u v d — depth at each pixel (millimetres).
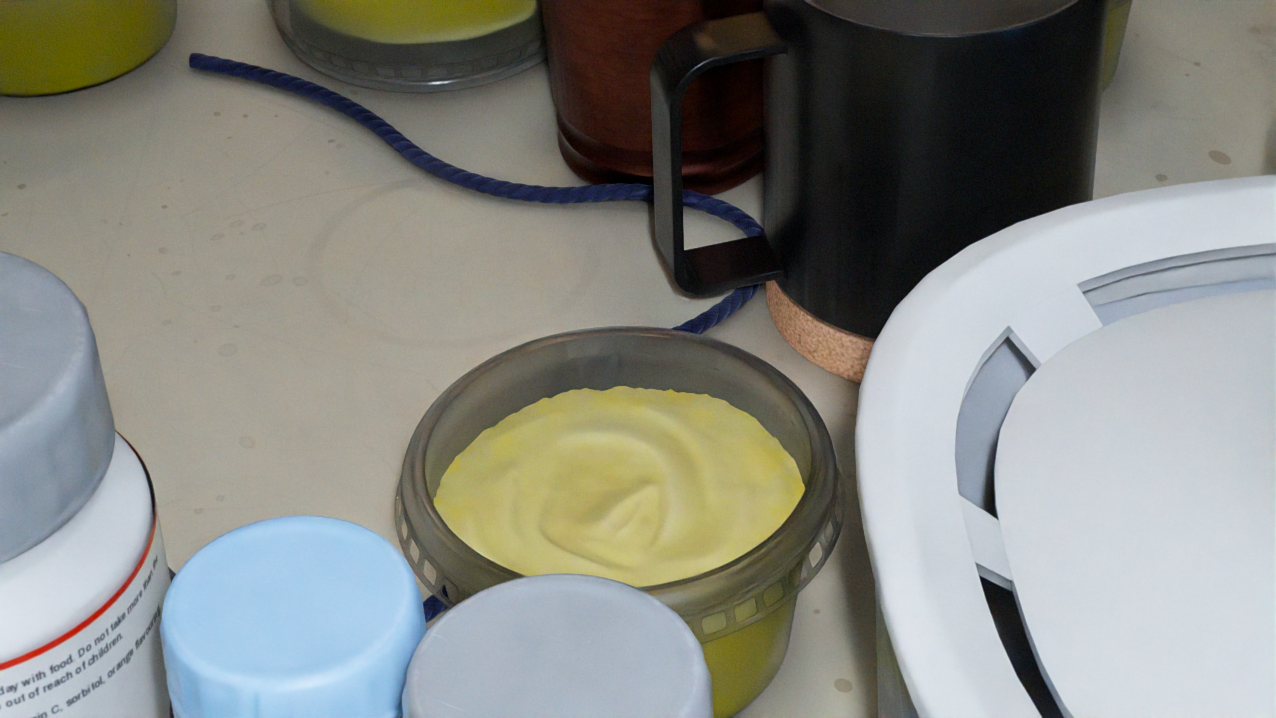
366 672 406
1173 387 518
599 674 387
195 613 415
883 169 691
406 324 762
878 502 487
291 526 428
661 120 704
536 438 664
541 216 798
